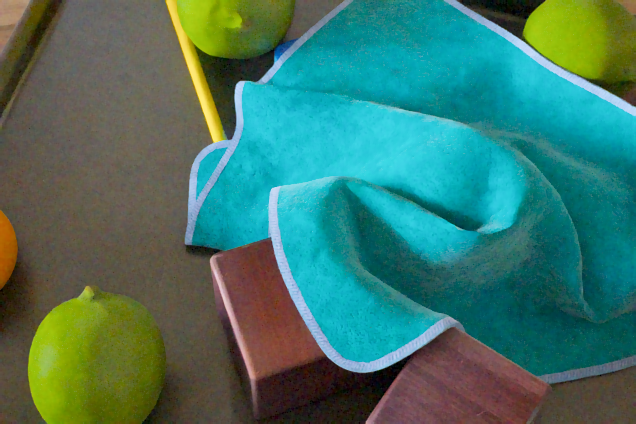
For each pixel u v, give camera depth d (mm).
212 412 575
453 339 526
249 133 628
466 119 624
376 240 566
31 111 651
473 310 592
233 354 577
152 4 686
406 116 588
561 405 580
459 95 628
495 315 595
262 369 523
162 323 595
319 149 613
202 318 597
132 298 601
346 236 555
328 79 629
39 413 572
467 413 511
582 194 572
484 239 539
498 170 557
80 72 663
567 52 612
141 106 654
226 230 607
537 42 625
